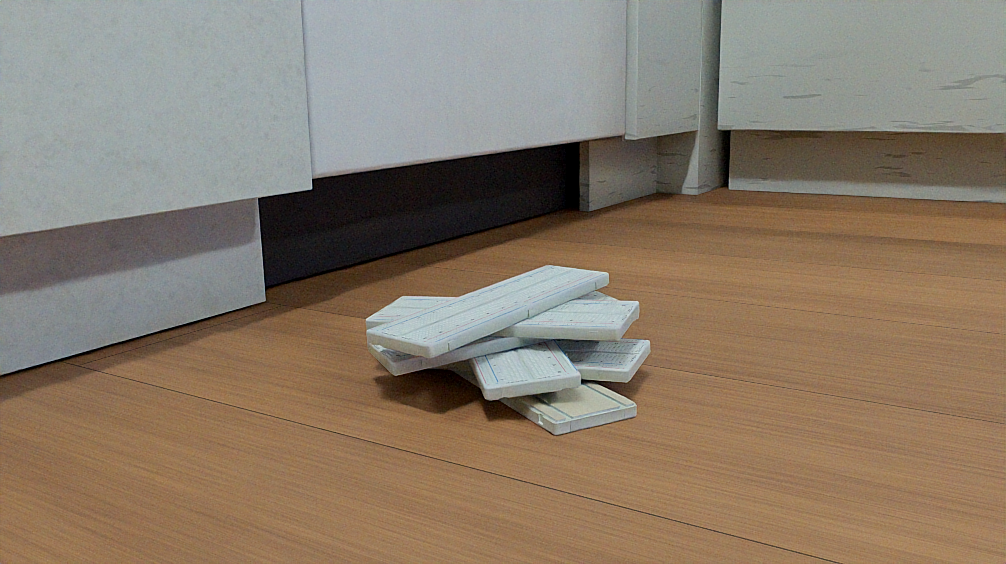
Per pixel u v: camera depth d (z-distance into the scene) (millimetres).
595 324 516
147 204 581
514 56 951
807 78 1322
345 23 732
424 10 816
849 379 550
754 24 1348
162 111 584
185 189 605
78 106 535
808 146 1408
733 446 454
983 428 471
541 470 430
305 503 401
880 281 809
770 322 681
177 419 505
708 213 1232
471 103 894
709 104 1432
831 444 454
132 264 651
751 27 1351
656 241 1028
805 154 1412
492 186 1107
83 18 532
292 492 412
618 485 413
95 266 626
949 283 797
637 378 559
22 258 582
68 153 532
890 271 849
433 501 400
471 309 540
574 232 1098
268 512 393
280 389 551
